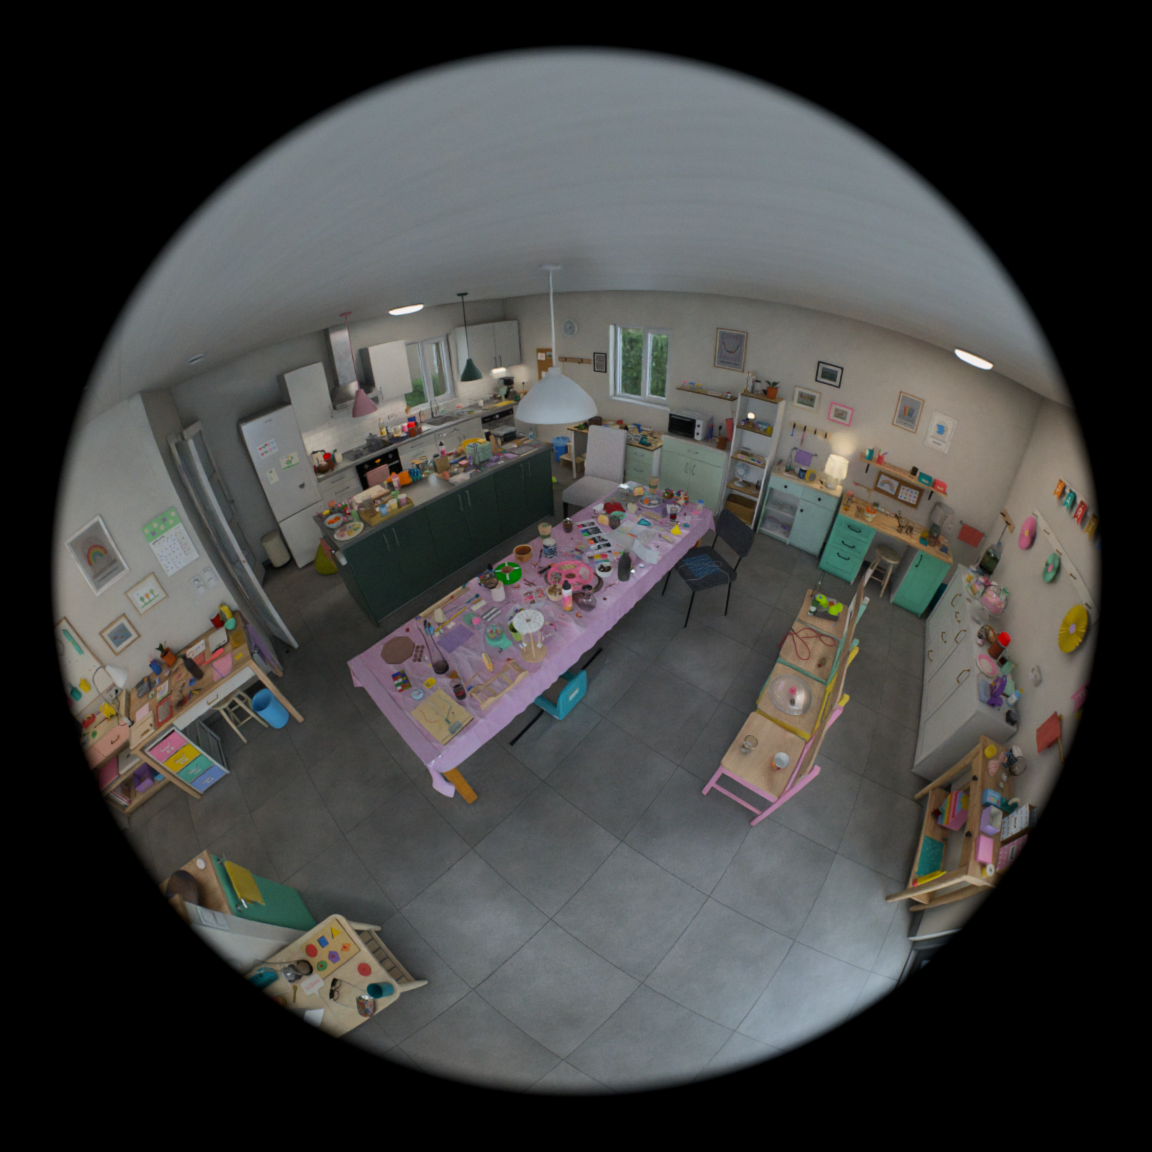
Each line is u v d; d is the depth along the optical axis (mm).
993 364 1295
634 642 3002
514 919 1465
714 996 1044
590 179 372
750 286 1845
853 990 841
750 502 4301
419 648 2022
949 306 597
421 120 161
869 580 3462
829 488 3394
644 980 1174
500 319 5212
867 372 2698
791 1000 919
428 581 3520
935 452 2563
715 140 214
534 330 5060
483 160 278
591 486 4119
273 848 1556
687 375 4038
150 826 1302
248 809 1719
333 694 2581
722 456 3864
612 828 1888
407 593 3370
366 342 3871
